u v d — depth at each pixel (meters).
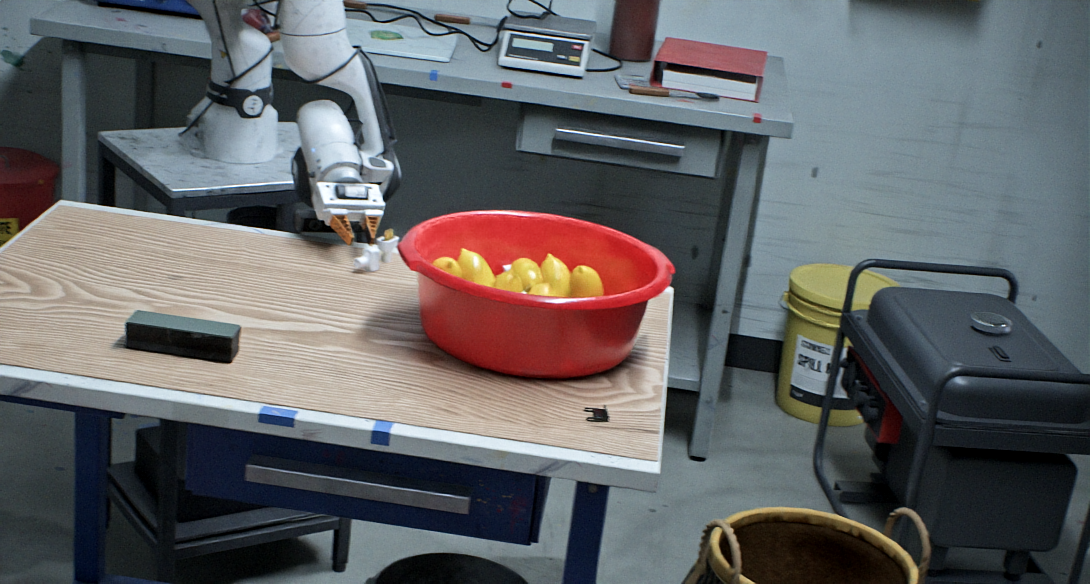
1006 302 4.080
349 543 3.596
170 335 2.331
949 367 3.643
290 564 3.626
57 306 2.459
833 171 4.672
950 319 3.905
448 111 4.726
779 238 4.765
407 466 2.273
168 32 4.020
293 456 2.286
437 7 4.614
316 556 3.669
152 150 3.250
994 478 3.688
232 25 3.133
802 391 4.606
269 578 3.564
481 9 4.603
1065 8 4.433
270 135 3.274
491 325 2.359
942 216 4.689
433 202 4.836
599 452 2.216
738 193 4.031
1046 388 3.621
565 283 2.593
